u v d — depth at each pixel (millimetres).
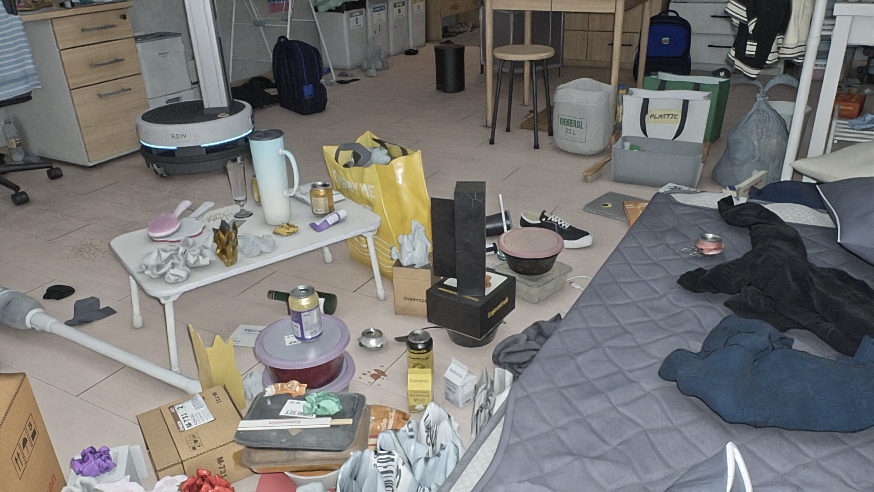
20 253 2461
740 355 1121
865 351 1203
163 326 1975
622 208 2600
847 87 4253
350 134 3693
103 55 3220
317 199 1931
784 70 4681
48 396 1695
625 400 1186
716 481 843
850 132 2609
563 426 1130
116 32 3256
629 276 1582
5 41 2725
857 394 1081
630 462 1049
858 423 1064
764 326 1240
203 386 1591
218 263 1723
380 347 1808
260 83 4732
